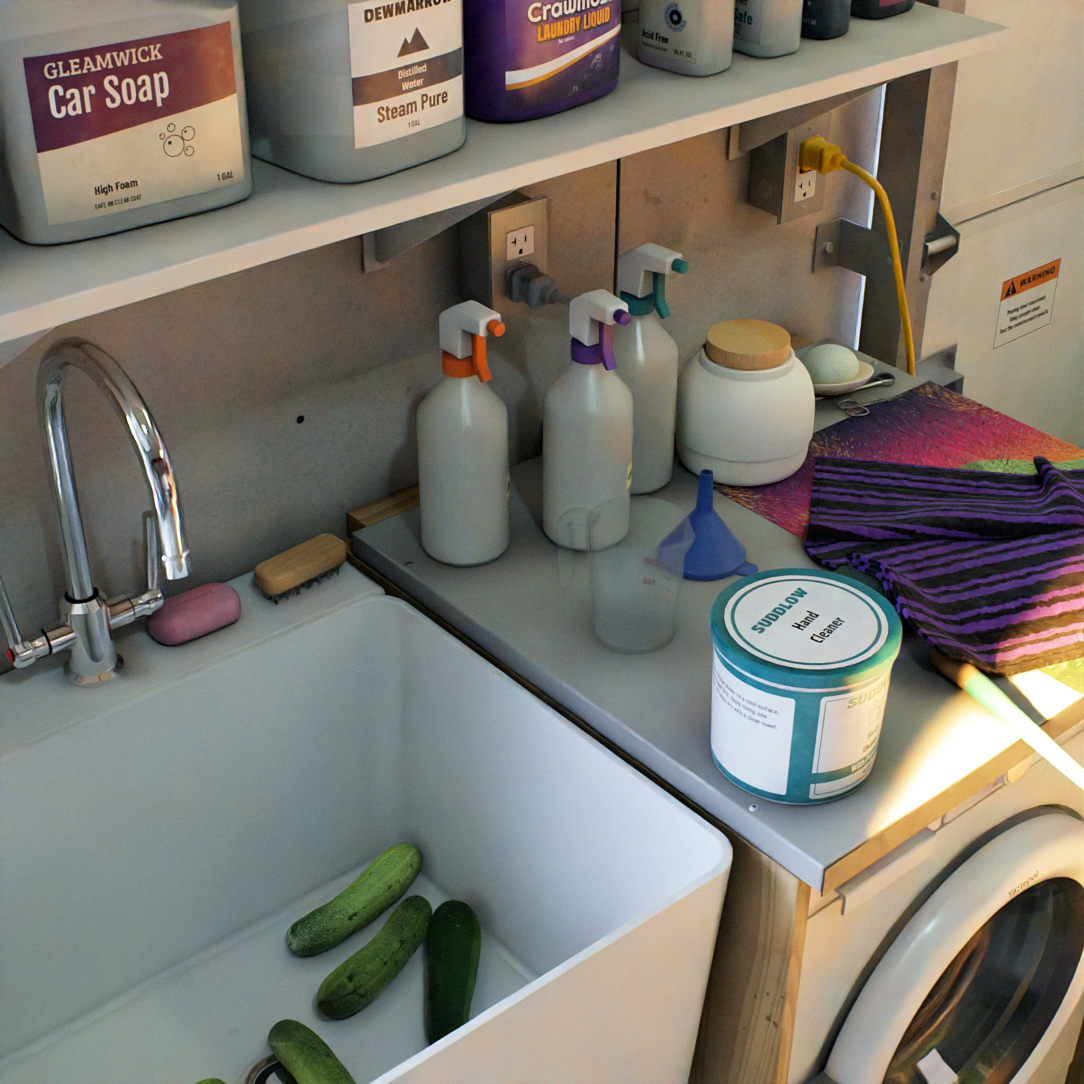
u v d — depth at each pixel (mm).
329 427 1681
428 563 1659
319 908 1672
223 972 1651
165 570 1299
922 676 1513
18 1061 1556
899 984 1583
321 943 1651
